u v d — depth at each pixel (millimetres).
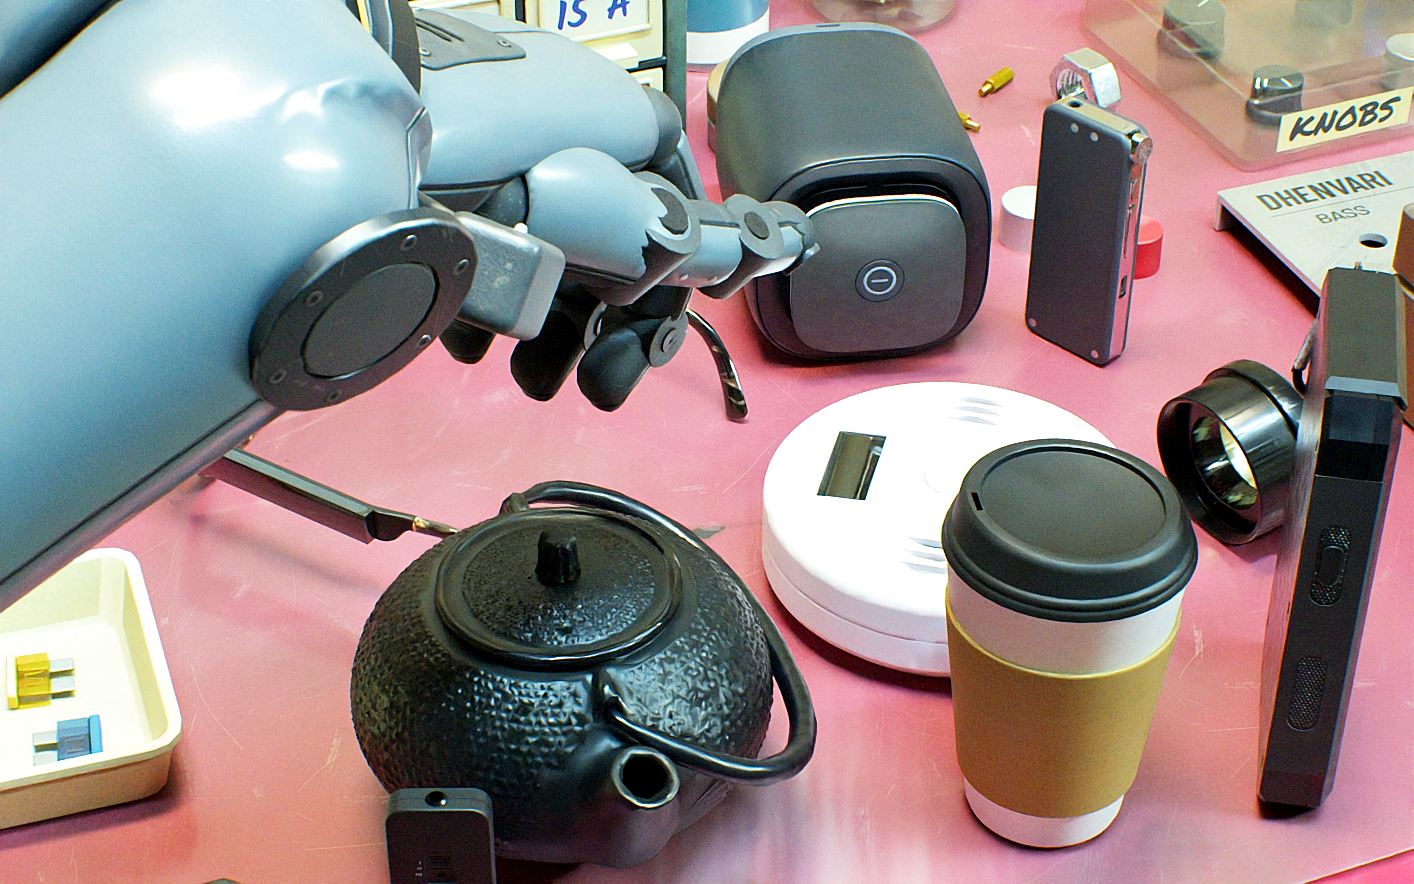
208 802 770
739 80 961
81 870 748
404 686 709
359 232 429
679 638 712
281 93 431
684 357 951
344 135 437
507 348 954
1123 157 897
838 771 783
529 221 585
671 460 902
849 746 791
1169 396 934
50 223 422
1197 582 853
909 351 948
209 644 825
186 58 430
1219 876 750
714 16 1102
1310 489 702
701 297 981
